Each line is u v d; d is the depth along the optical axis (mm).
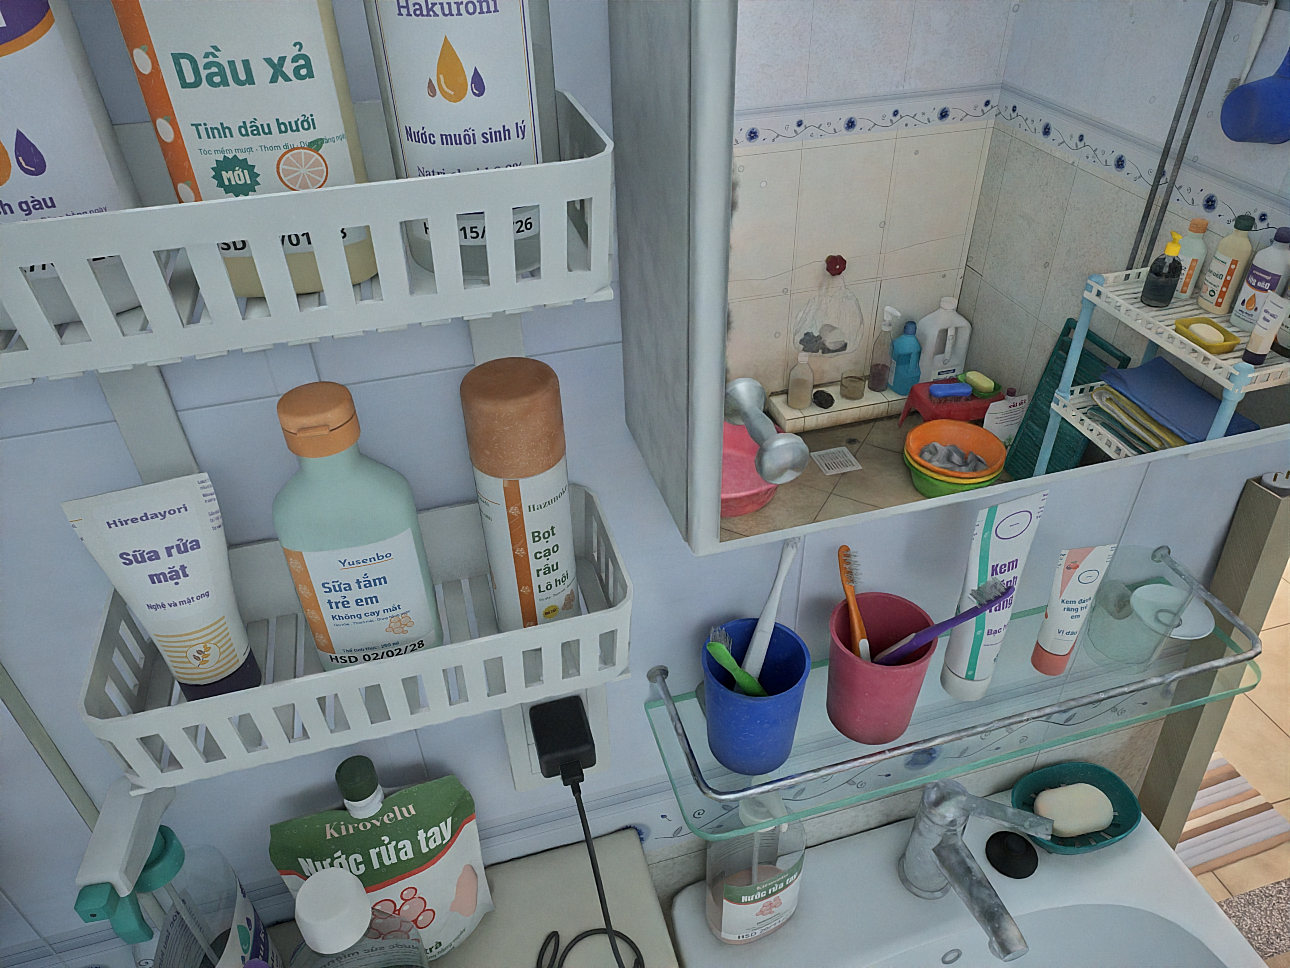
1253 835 1832
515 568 495
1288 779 1939
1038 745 684
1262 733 2034
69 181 333
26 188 328
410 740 677
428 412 523
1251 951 839
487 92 339
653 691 723
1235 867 1783
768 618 647
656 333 448
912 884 887
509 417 436
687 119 345
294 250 364
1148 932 886
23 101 314
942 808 814
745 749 644
